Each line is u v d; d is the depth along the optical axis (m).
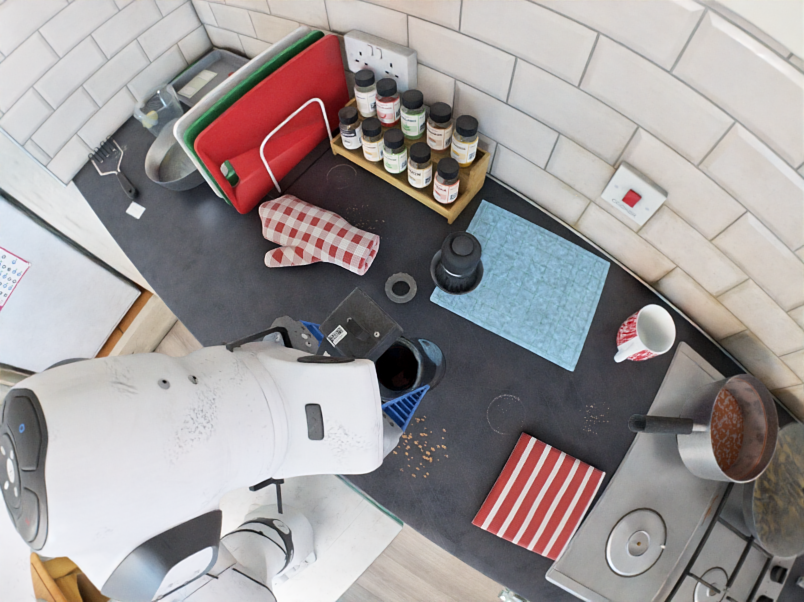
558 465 0.565
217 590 0.368
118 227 0.765
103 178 0.825
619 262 0.685
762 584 0.439
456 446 0.596
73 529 0.094
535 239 0.706
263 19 0.730
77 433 0.104
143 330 1.466
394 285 0.689
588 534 0.528
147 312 1.449
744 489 0.476
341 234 0.663
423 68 0.615
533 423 0.602
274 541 0.566
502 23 0.437
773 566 0.448
